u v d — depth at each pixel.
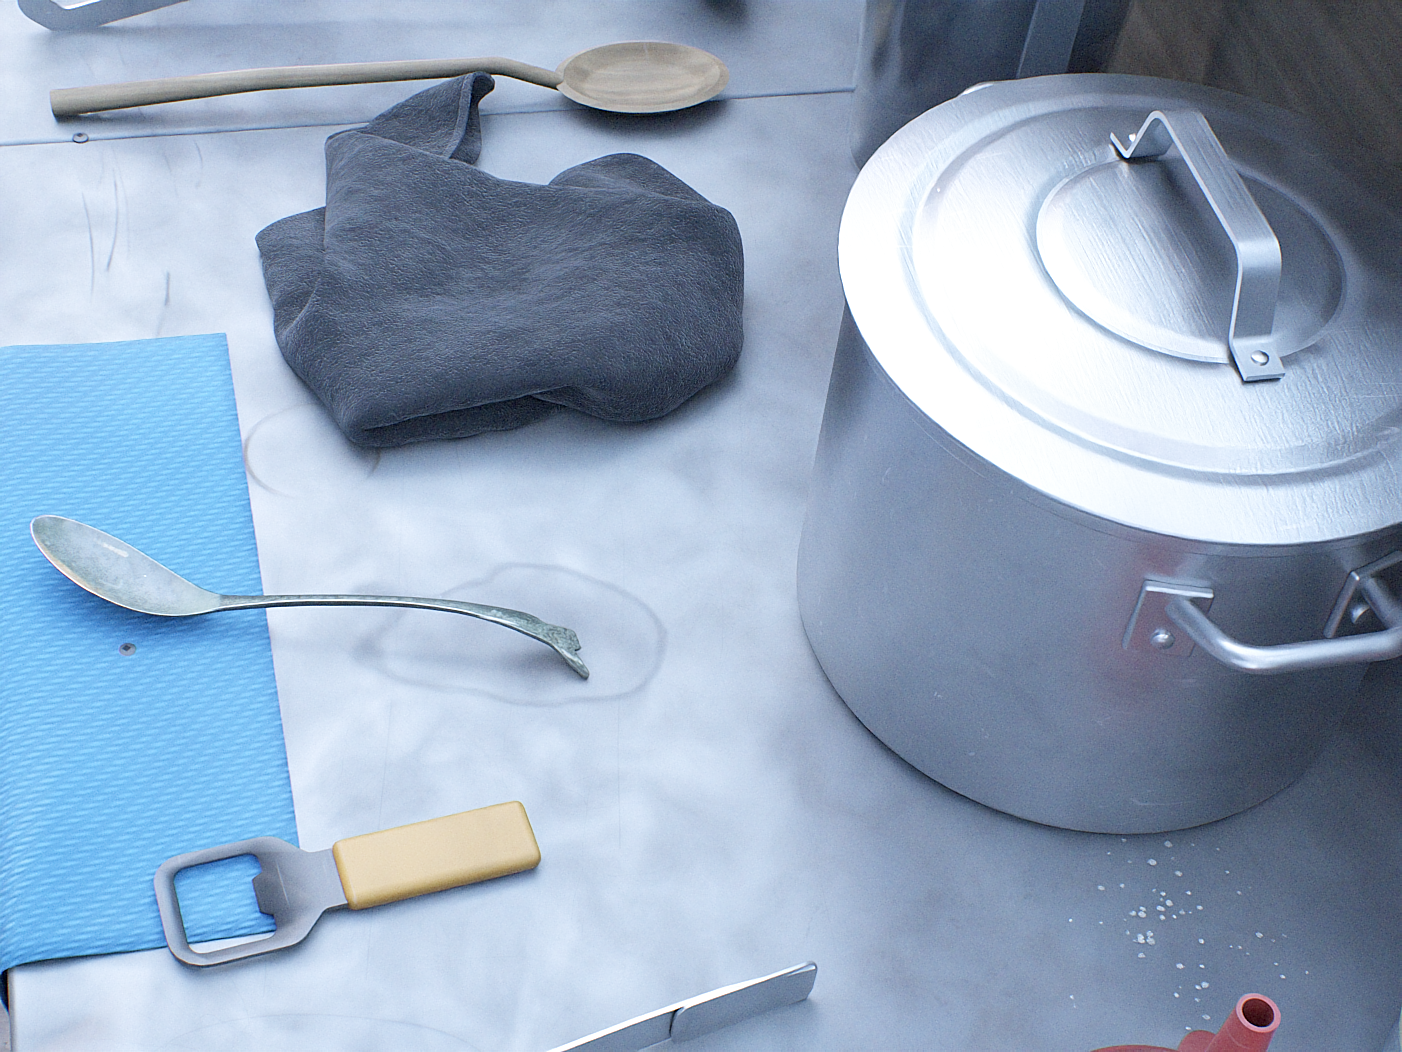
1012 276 0.712
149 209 0.954
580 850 0.761
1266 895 0.777
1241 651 0.662
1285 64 0.917
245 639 0.805
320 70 0.996
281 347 0.891
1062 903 0.766
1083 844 0.784
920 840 0.778
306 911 0.728
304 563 0.833
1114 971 0.750
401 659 0.807
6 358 0.883
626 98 1.033
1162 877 0.778
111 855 0.739
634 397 0.880
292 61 1.032
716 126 1.032
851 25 1.095
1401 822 0.804
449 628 0.819
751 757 0.794
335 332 0.876
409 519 0.852
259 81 0.991
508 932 0.737
